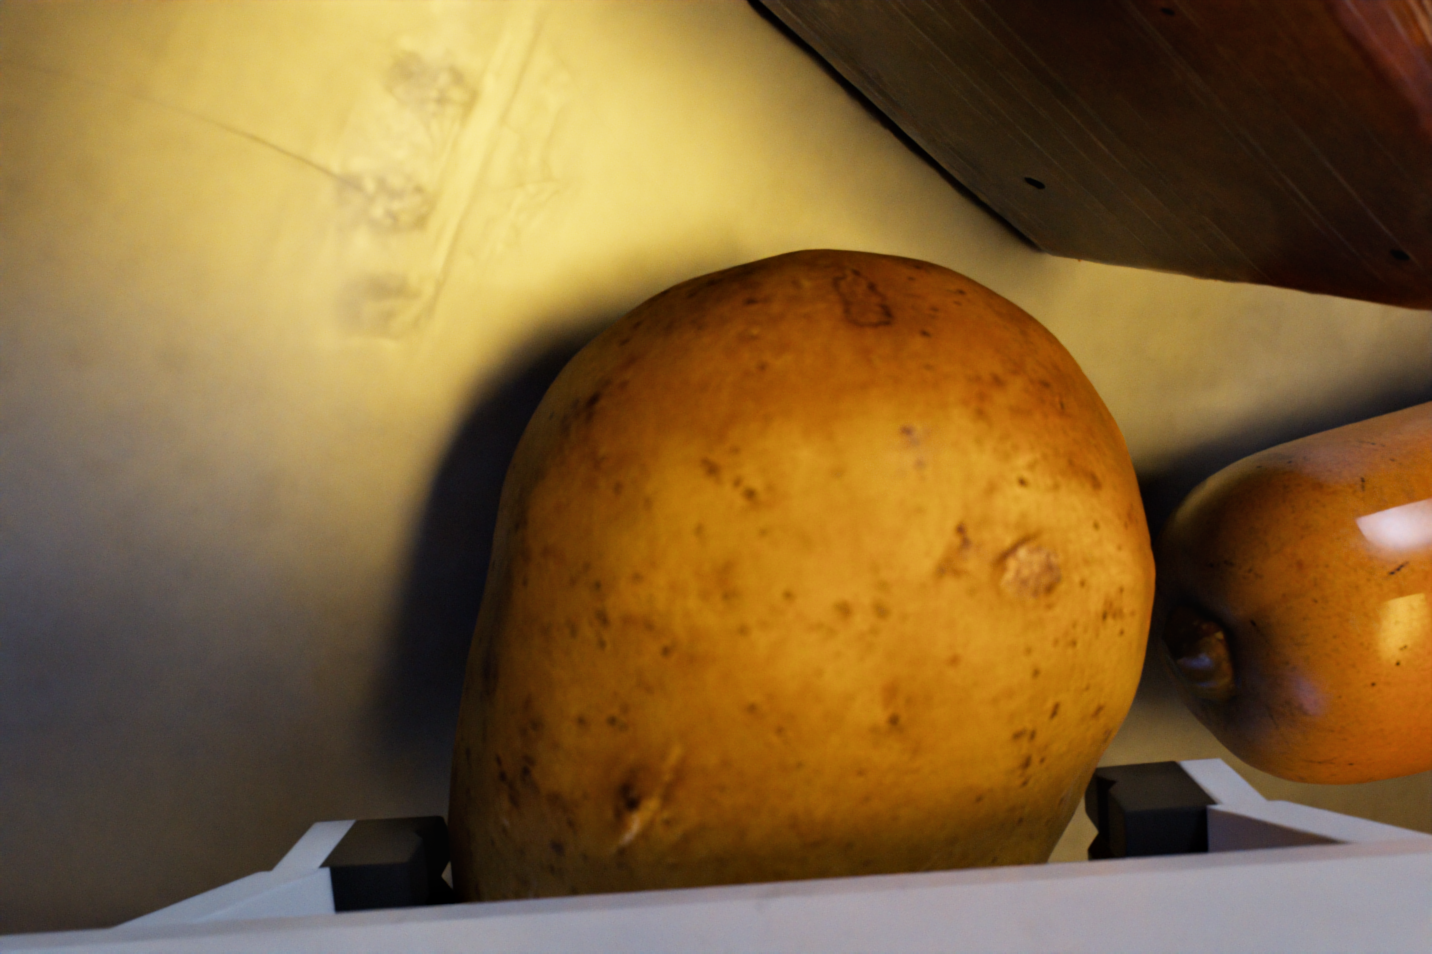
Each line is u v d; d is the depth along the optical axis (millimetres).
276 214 162
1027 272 193
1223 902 95
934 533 117
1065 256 185
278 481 169
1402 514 174
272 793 178
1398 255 124
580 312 176
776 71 176
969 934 93
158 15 154
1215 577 181
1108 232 166
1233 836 134
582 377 137
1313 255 135
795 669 117
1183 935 91
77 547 164
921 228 187
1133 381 202
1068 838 217
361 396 170
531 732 132
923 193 186
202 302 162
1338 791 232
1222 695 185
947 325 128
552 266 173
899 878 105
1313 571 173
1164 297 201
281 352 166
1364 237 124
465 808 146
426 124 165
